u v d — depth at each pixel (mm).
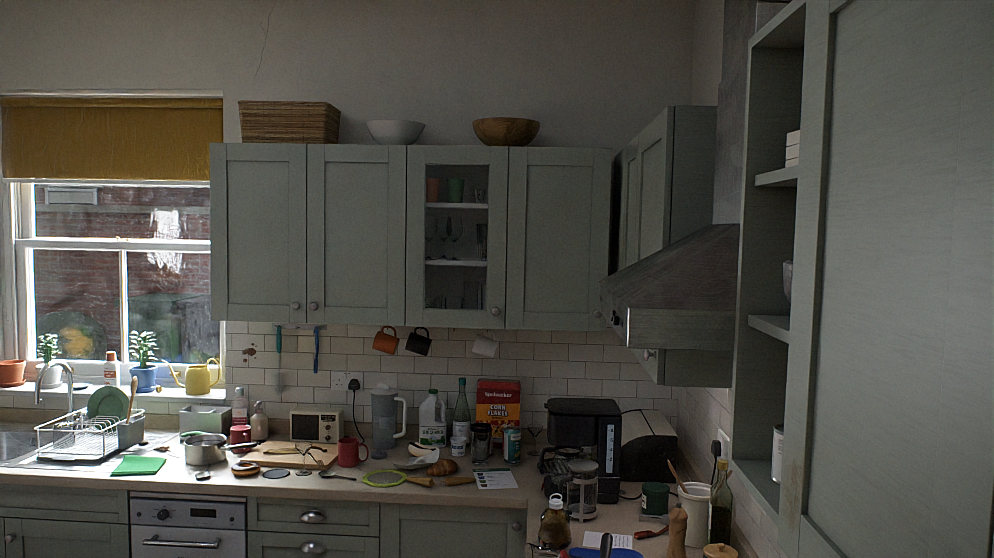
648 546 2060
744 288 1135
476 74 2949
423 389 3062
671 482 2578
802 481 800
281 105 2725
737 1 1416
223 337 3275
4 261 3277
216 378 3293
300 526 2512
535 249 2682
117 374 3222
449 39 2944
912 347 586
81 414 2953
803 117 825
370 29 2960
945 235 542
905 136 606
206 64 3011
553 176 2656
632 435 2635
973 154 496
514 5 2918
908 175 600
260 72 3001
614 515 2281
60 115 3204
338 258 2729
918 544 568
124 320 3310
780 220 1123
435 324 2719
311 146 2692
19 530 2577
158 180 3200
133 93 3147
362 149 2682
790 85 1105
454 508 2474
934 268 557
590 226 2663
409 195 2685
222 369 3288
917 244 583
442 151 2665
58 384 3223
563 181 2655
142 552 2555
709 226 1537
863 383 673
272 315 2754
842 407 718
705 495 2141
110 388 2935
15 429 3041
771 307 1134
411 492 2442
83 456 2721
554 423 2357
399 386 3067
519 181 2657
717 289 1193
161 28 3010
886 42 643
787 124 1110
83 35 3032
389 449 2908
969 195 500
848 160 719
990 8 480
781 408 1146
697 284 1202
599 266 2665
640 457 2578
